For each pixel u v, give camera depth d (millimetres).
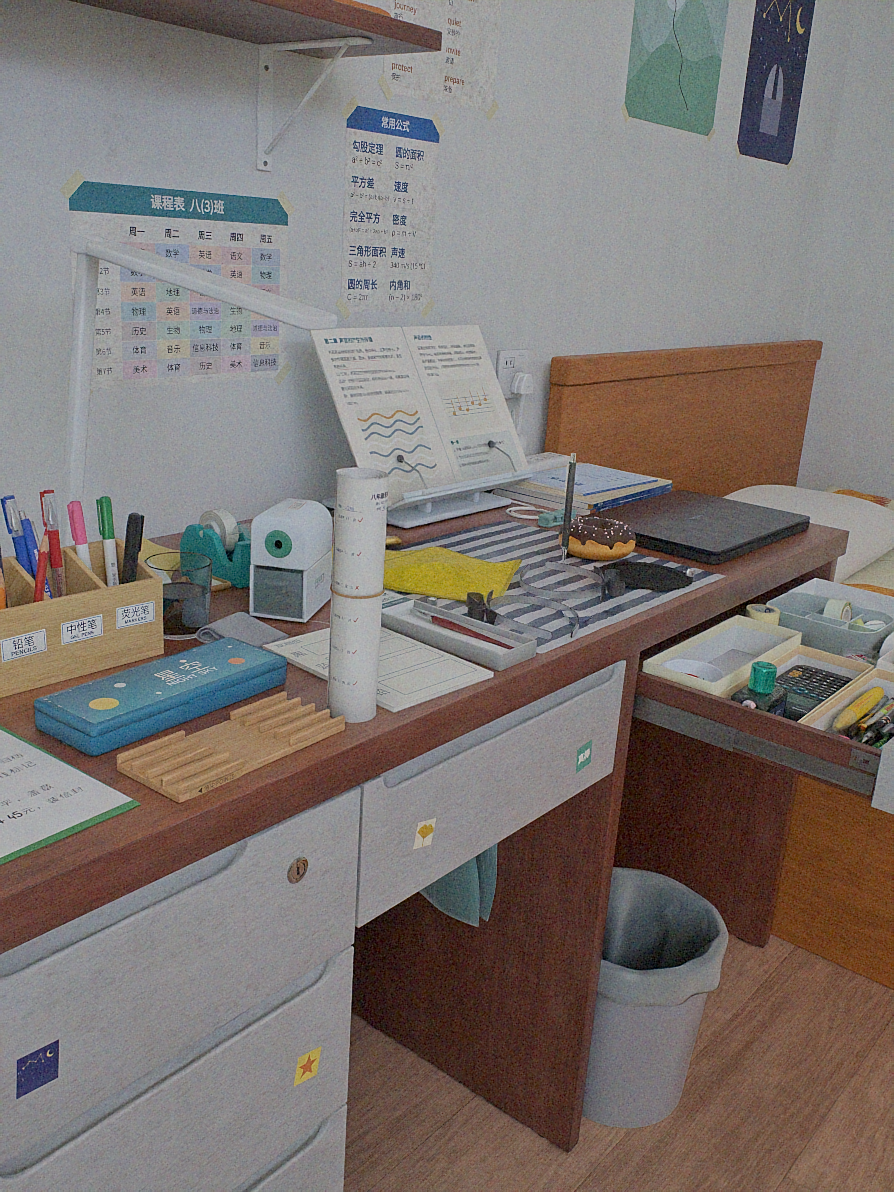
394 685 984
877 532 2232
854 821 1799
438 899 1433
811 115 2629
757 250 2582
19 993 685
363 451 1488
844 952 1857
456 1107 1509
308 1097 954
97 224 1258
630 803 2013
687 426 2405
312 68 1443
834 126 2746
